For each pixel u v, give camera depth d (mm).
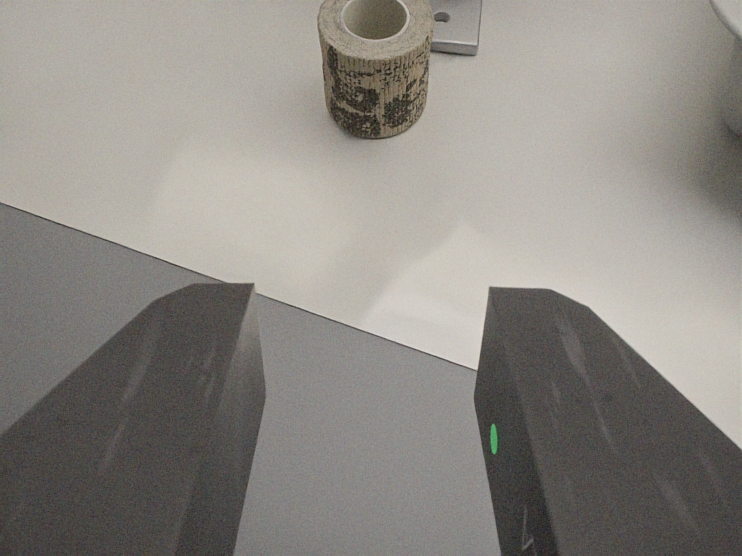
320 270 265
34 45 323
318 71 313
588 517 66
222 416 81
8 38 325
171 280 265
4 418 240
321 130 297
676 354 248
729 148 291
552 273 264
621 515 66
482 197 280
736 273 263
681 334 252
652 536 64
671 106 302
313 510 225
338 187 283
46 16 332
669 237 271
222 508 82
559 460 72
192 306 97
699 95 305
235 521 90
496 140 294
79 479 69
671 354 248
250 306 99
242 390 94
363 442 236
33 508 66
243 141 295
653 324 254
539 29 324
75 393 80
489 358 101
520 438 79
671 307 257
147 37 324
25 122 301
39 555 61
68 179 286
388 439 236
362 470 231
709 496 68
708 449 74
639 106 302
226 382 83
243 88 308
